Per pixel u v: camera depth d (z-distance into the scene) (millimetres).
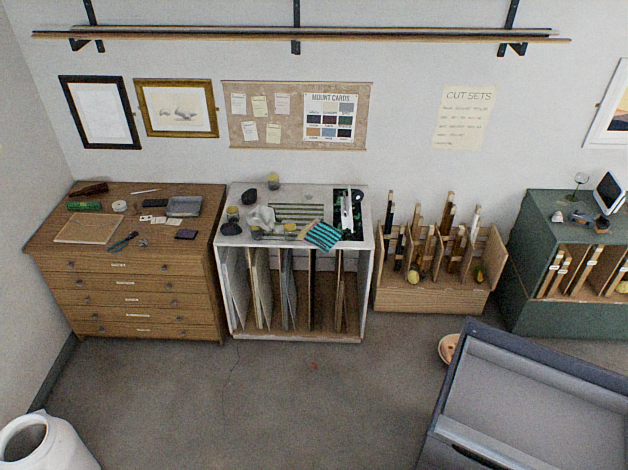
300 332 2934
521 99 2441
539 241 2620
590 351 2924
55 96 2564
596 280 2753
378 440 2487
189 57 2382
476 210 2838
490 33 2171
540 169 2717
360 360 2882
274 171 2821
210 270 2583
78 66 2444
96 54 2396
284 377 2791
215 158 2780
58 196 2771
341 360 2883
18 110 2391
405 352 2927
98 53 2392
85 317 2804
